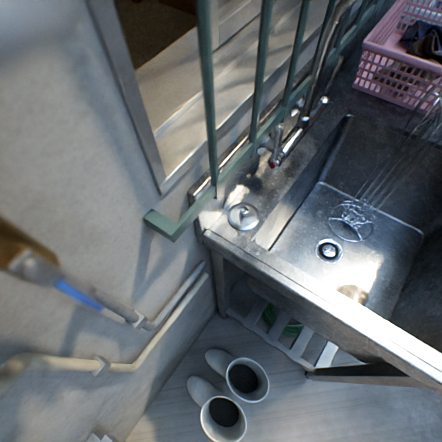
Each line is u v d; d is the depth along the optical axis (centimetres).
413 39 78.0
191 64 43.8
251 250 51.8
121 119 24.7
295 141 52.0
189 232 51.5
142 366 72.5
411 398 112.1
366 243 82.5
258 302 112.9
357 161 79.1
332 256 80.7
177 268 56.1
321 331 67.7
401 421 108.6
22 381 32.7
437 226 78.3
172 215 42.3
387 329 45.2
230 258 52.8
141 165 30.2
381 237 83.3
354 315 46.3
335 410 110.5
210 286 90.1
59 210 24.2
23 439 40.1
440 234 74.3
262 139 43.8
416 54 71.4
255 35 47.3
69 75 19.0
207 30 20.8
